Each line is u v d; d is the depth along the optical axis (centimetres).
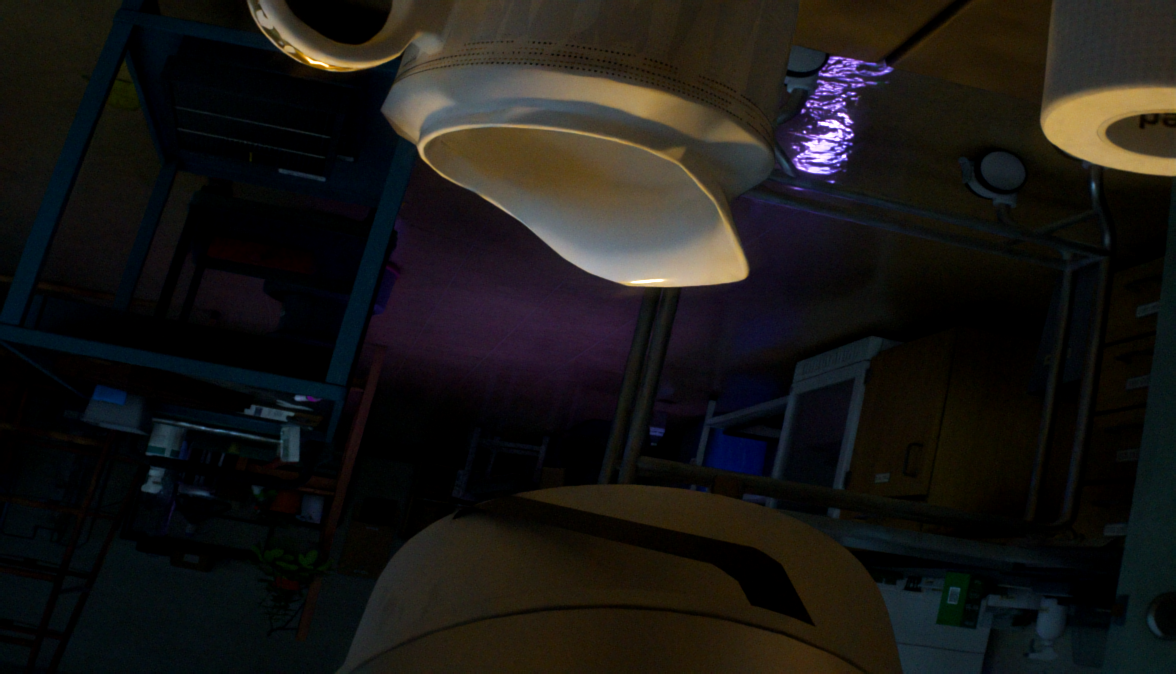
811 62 210.6
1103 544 209.3
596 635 14.2
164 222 427.4
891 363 394.8
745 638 14.4
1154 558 193.0
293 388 193.5
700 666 13.7
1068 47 21.9
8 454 1153.0
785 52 25.9
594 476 982.7
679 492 19.9
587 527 17.6
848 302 392.5
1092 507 266.6
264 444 363.9
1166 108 21.0
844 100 240.5
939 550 234.2
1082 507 270.3
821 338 448.4
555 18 23.3
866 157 268.4
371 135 247.9
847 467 408.5
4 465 1154.1
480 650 14.2
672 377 574.5
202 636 1160.0
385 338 590.6
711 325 455.3
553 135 29.9
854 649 15.3
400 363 660.1
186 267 498.4
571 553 18.0
